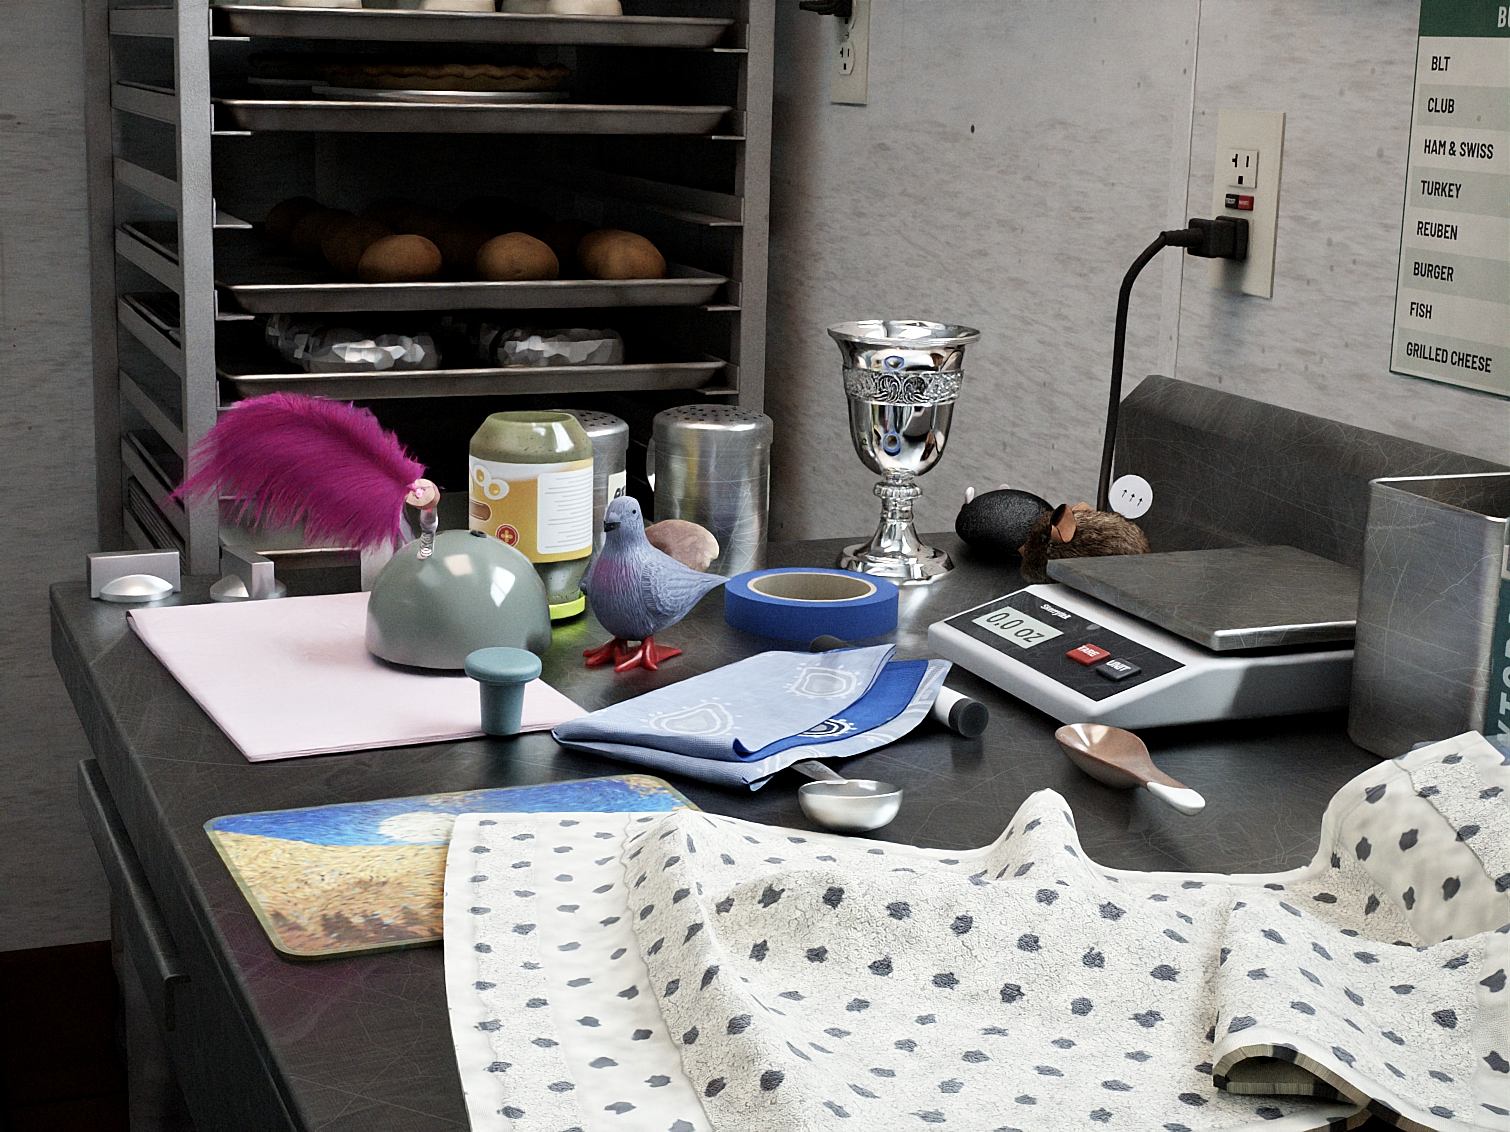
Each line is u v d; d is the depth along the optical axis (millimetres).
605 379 2100
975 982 767
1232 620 1116
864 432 1388
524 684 1064
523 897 855
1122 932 780
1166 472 1526
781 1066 685
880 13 1999
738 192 2113
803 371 2193
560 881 872
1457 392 1331
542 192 2688
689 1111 691
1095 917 785
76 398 2638
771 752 1024
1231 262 1524
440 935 828
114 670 1163
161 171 2620
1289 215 1471
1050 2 1731
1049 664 1134
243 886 870
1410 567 1041
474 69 2038
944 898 792
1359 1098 685
